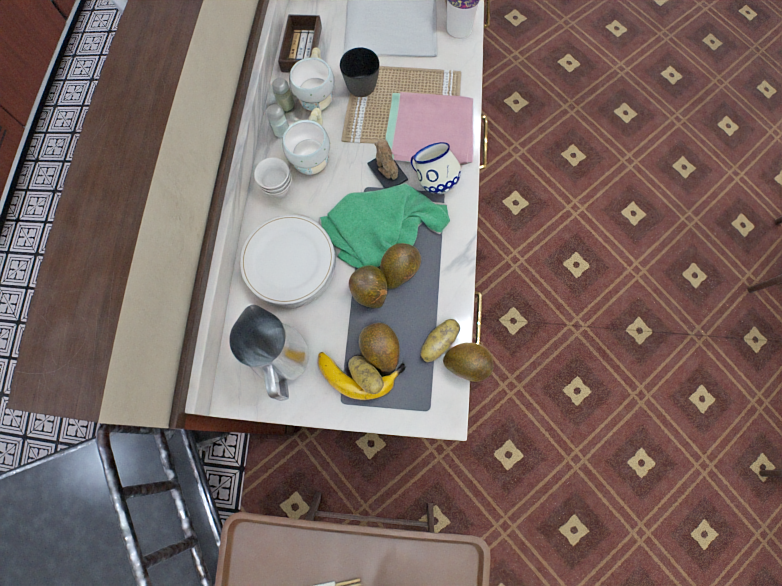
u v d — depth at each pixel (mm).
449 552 1032
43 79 2183
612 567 1712
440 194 1096
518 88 2245
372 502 1794
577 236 2048
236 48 1032
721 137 2166
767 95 2229
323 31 1227
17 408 665
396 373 981
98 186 754
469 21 1160
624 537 1738
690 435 1827
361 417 977
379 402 982
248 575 1025
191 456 1567
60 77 2334
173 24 837
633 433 1836
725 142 2159
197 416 1001
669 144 2158
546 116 2203
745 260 2008
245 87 1074
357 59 1130
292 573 1026
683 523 1743
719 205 2076
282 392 930
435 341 974
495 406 1876
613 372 1899
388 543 1039
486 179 2124
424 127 1127
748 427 1827
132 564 1112
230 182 1029
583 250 2032
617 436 1835
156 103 792
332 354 1011
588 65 2277
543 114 2206
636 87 2241
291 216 1045
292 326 1028
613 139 2168
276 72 1196
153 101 794
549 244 2041
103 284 711
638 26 2340
